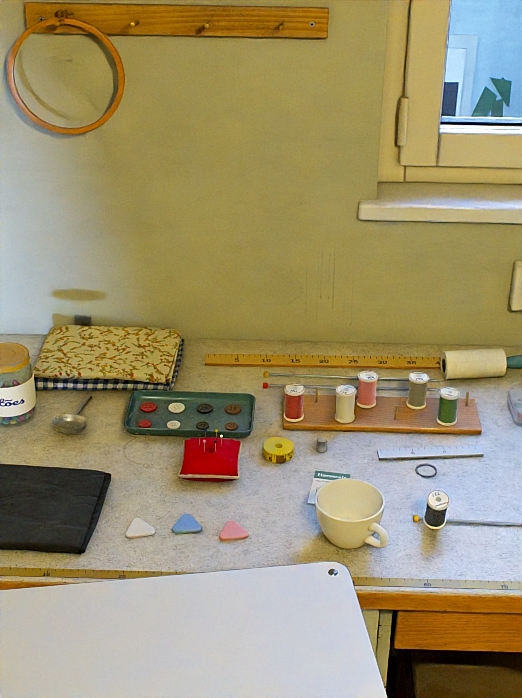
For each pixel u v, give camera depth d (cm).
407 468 176.7
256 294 204.7
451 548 161.2
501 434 184.6
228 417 187.4
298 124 188.8
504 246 198.7
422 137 194.9
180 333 209.1
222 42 182.4
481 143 195.1
